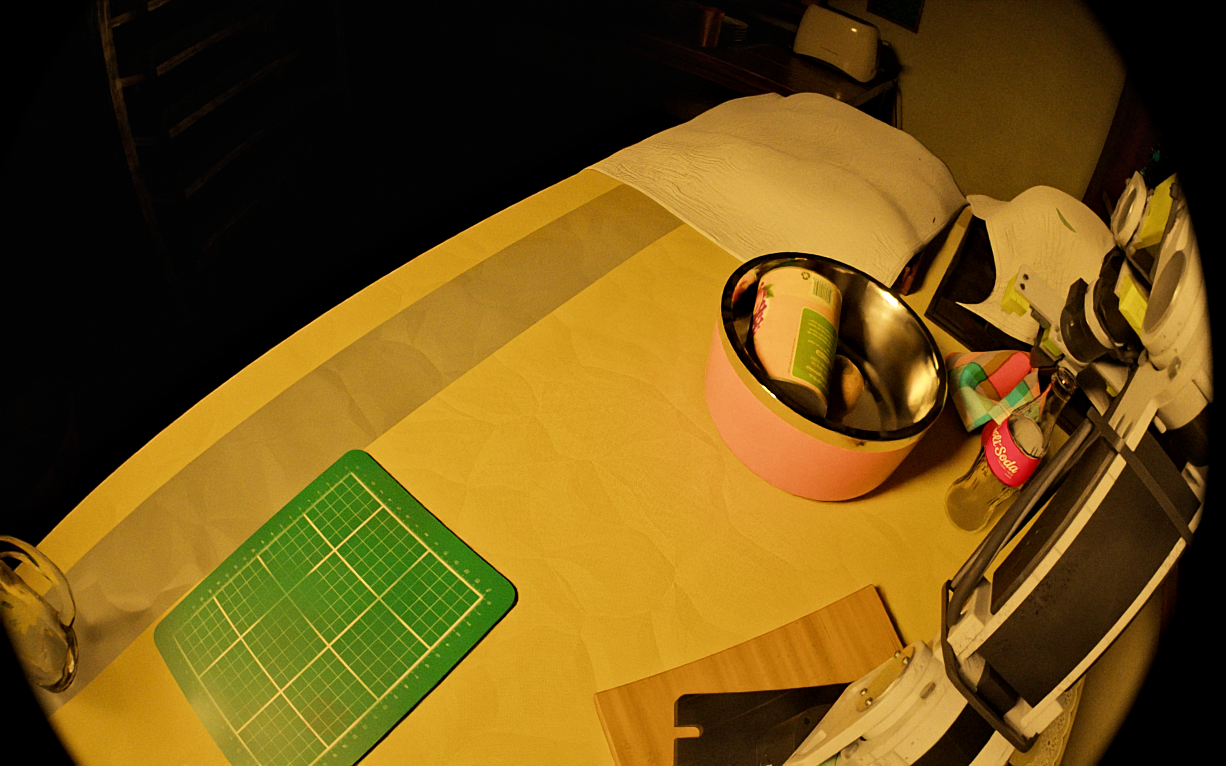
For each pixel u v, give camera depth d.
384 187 2.056
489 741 0.305
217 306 1.438
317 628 0.335
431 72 2.815
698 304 0.573
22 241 1.894
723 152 0.699
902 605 0.374
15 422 0.983
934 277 0.663
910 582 0.387
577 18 1.465
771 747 0.269
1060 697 0.143
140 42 1.048
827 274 0.487
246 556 0.359
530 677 0.335
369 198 2.003
